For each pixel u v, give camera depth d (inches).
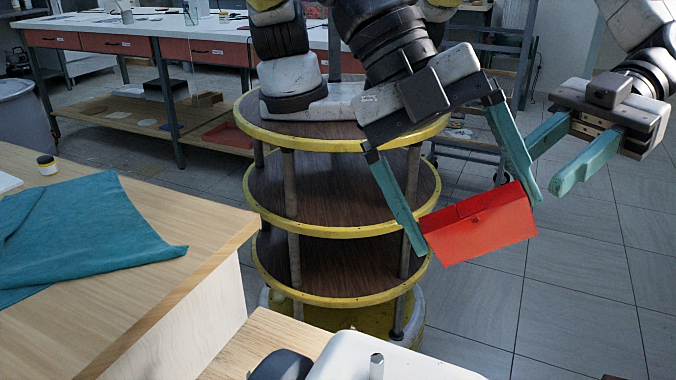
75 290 27.44
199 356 33.11
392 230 40.37
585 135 17.93
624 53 182.52
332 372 9.04
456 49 13.48
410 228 14.76
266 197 44.50
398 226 40.48
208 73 196.60
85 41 102.78
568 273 72.82
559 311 65.08
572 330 61.66
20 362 22.34
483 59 159.06
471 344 59.92
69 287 27.68
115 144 124.37
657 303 65.88
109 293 27.23
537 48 151.29
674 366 55.32
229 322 36.16
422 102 12.97
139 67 210.20
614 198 95.04
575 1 139.44
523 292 68.98
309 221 40.52
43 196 38.14
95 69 189.76
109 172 42.32
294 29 35.27
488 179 103.38
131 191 39.06
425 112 13.00
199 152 118.61
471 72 13.53
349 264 48.86
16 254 30.60
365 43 13.65
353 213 41.69
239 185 101.64
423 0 33.84
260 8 31.93
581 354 57.81
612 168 108.32
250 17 33.50
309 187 46.31
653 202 93.22
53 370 21.96
